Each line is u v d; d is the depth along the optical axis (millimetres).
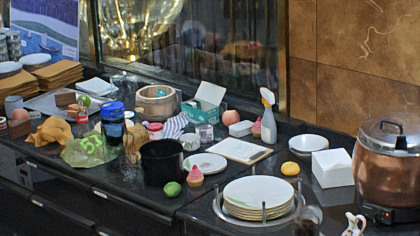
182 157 3123
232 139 3489
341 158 3101
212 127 3480
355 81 3274
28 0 4519
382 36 3117
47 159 3407
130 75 4129
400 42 3072
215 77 7574
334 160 3089
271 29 7973
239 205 2871
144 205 3092
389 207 2758
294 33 3400
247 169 3247
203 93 3733
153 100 3685
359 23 3168
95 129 3630
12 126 3578
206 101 3704
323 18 3276
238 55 7594
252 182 3039
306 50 3388
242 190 2989
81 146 3406
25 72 4116
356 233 2620
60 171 3391
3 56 4333
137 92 3768
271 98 3362
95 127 3649
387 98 3196
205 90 3731
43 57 4388
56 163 3369
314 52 3364
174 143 3184
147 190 3107
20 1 4571
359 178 2784
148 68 4215
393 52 3108
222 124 3656
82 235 3463
